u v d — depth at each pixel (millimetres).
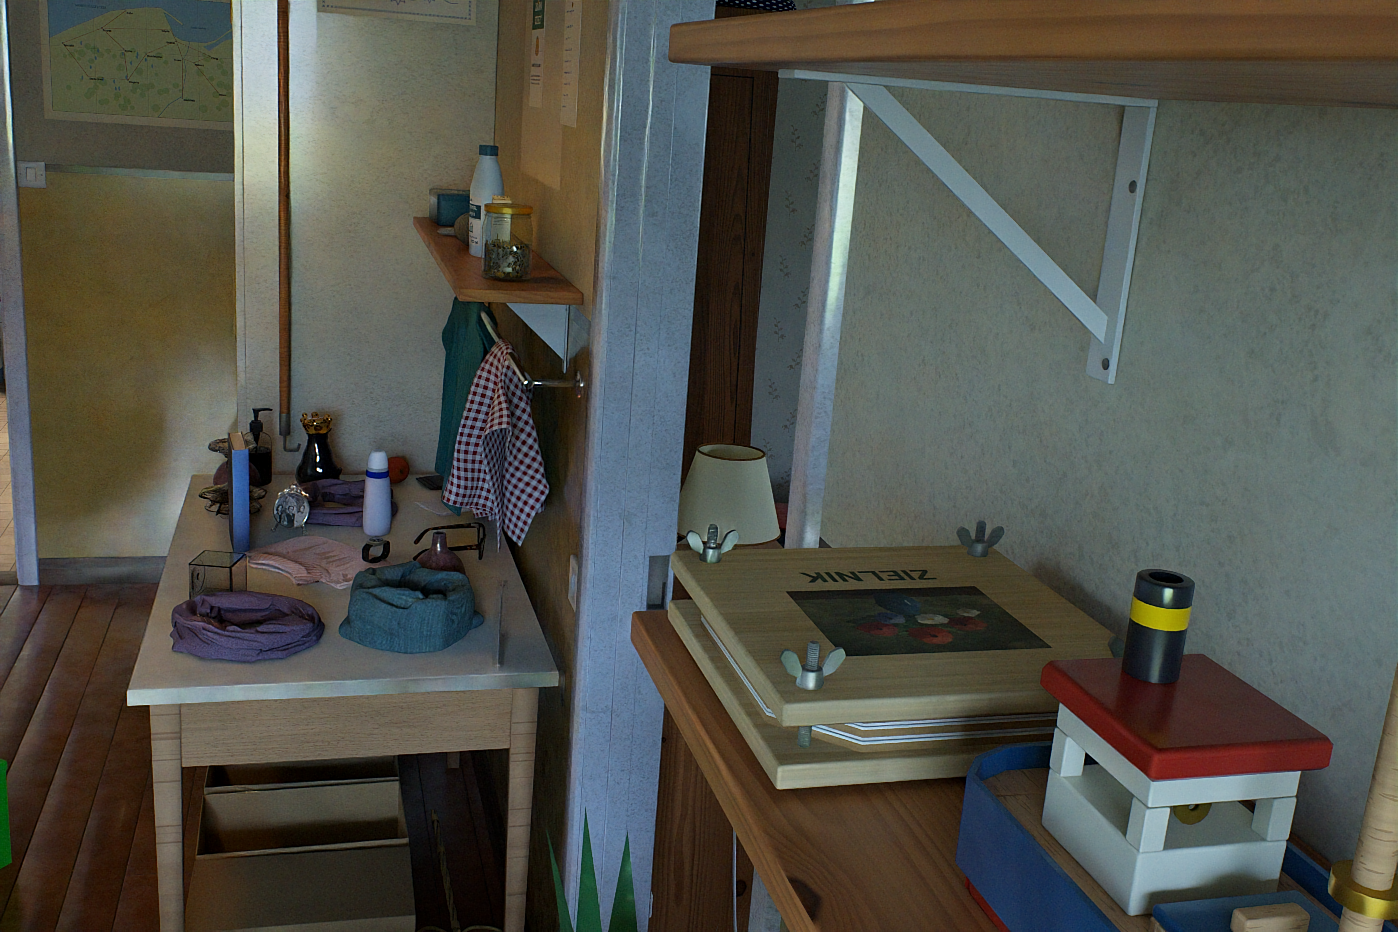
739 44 596
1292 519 606
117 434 4490
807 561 766
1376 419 558
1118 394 737
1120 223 726
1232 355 645
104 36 4166
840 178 1095
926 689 609
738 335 3401
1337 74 298
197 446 4568
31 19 4104
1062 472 792
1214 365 658
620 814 2231
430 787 3445
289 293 3264
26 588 4502
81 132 4222
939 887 538
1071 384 783
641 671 2185
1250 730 448
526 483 2456
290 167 3189
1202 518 667
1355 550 569
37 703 3728
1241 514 639
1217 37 280
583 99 2208
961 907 525
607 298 2012
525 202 2816
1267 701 472
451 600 2351
